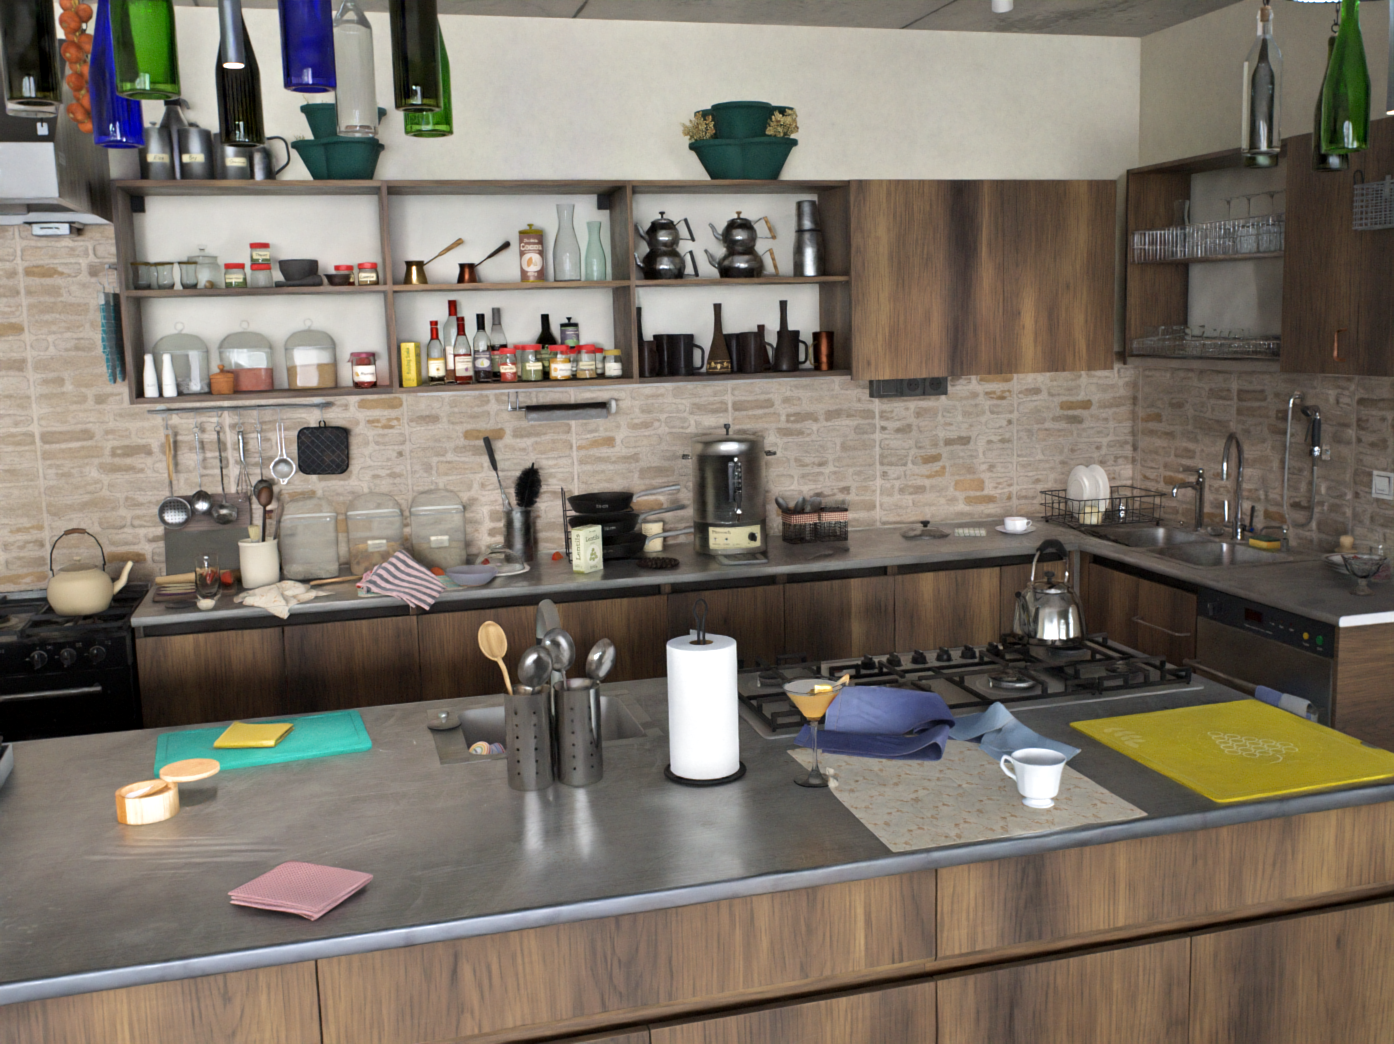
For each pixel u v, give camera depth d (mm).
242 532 4549
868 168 5053
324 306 4571
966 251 4829
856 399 5158
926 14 4774
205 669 4068
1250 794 2220
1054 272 4935
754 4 4550
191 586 4314
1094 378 5425
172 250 4417
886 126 5050
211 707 4087
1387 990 2343
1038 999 2147
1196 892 2203
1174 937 2213
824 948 2029
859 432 5178
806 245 4742
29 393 4373
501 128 4670
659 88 4800
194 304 4458
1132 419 5497
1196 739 2508
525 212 4711
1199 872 2199
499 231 4695
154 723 4048
